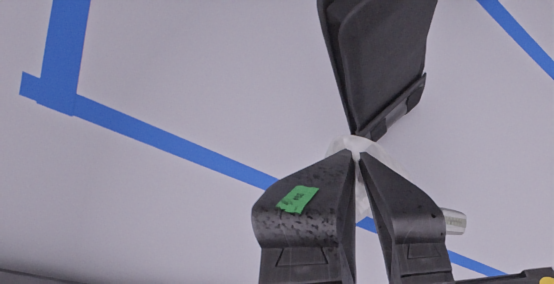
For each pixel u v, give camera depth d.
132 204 0.248
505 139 0.376
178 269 0.272
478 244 0.405
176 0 0.229
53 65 0.213
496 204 0.399
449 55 0.318
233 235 0.280
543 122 0.394
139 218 0.252
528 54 0.357
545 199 0.435
